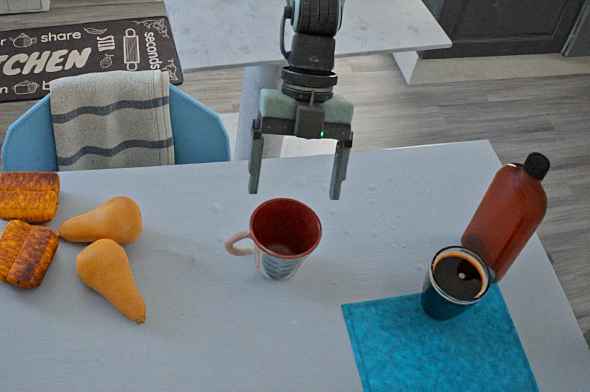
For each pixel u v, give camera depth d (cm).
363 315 77.7
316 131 72.1
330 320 77.7
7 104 211.9
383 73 224.0
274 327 77.3
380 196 92.4
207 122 103.2
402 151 99.0
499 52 208.2
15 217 86.4
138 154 106.5
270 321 77.9
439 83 220.2
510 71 219.6
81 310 79.1
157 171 96.3
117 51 231.5
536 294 78.6
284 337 76.2
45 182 89.4
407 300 79.0
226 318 78.3
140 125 102.5
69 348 75.1
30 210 86.1
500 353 72.2
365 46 114.5
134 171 96.3
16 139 101.5
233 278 82.7
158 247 86.3
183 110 102.5
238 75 222.9
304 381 71.7
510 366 70.7
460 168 96.1
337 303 79.5
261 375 72.5
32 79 220.3
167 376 72.5
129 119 102.6
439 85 219.4
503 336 74.0
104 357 74.3
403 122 205.9
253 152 76.5
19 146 102.3
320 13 71.2
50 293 80.8
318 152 194.8
